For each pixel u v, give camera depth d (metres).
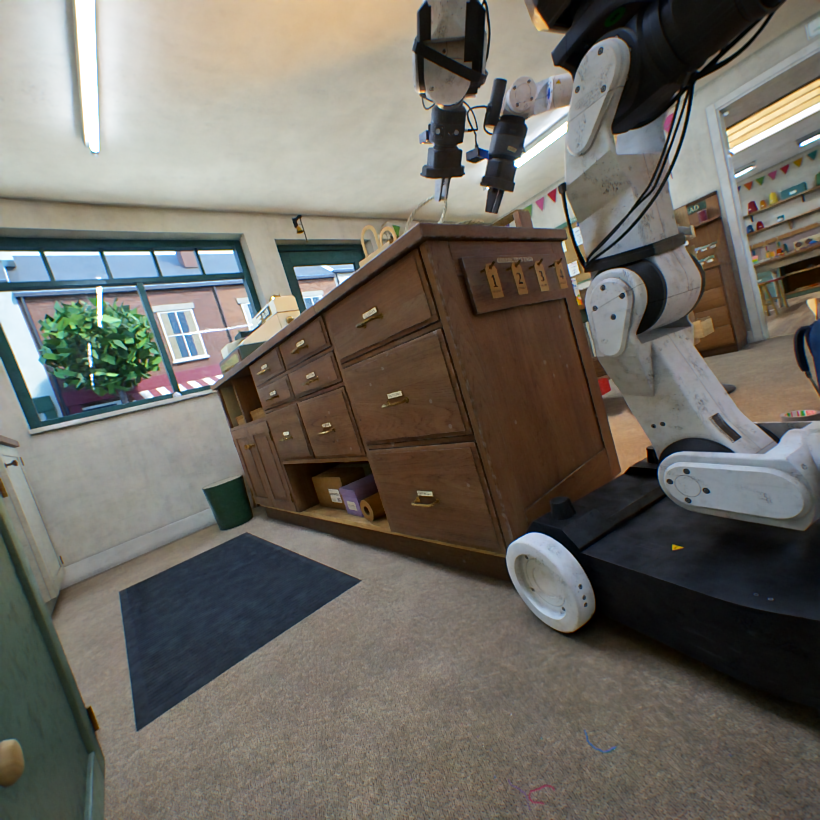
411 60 2.178
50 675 0.593
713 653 0.585
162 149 2.281
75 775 0.550
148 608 1.574
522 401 1.019
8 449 1.981
